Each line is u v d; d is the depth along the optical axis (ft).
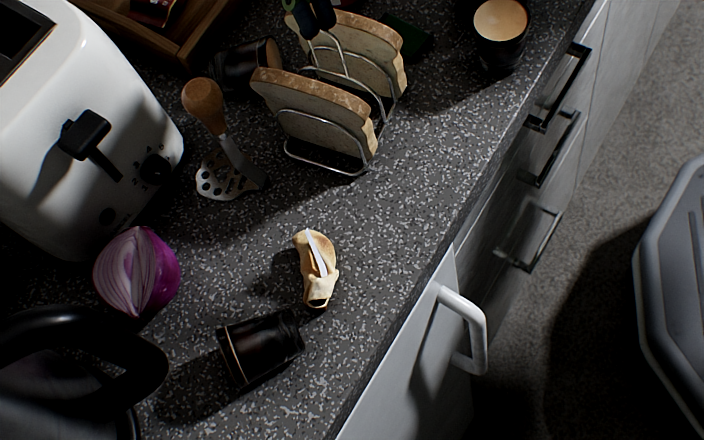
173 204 2.377
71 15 1.920
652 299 4.159
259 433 2.048
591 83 3.694
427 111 2.380
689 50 5.728
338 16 2.103
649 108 5.580
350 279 2.190
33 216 2.003
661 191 5.307
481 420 4.858
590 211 5.323
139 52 2.636
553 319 5.054
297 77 2.036
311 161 2.330
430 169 2.296
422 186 2.277
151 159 2.208
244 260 2.263
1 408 1.560
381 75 2.289
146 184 2.264
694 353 4.002
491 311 4.037
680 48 5.746
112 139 2.060
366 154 2.273
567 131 3.124
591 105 3.970
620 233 5.227
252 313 2.191
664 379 4.235
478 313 2.524
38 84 1.845
